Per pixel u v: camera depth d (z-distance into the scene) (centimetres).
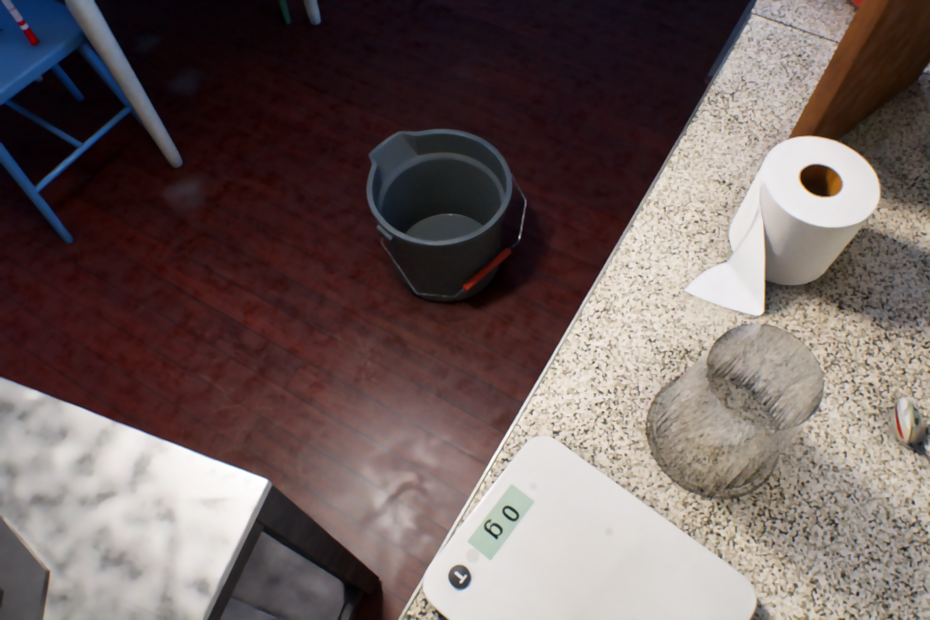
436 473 152.7
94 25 152.5
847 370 63.3
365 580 129.2
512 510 56.8
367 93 207.5
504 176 154.4
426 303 172.9
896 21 58.7
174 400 163.3
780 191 60.8
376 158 159.2
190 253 182.9
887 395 62.0
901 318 65.5
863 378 62.9
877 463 59.2
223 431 159.2
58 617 65.5
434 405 160.2
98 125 206.1
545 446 59.3
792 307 66.5
